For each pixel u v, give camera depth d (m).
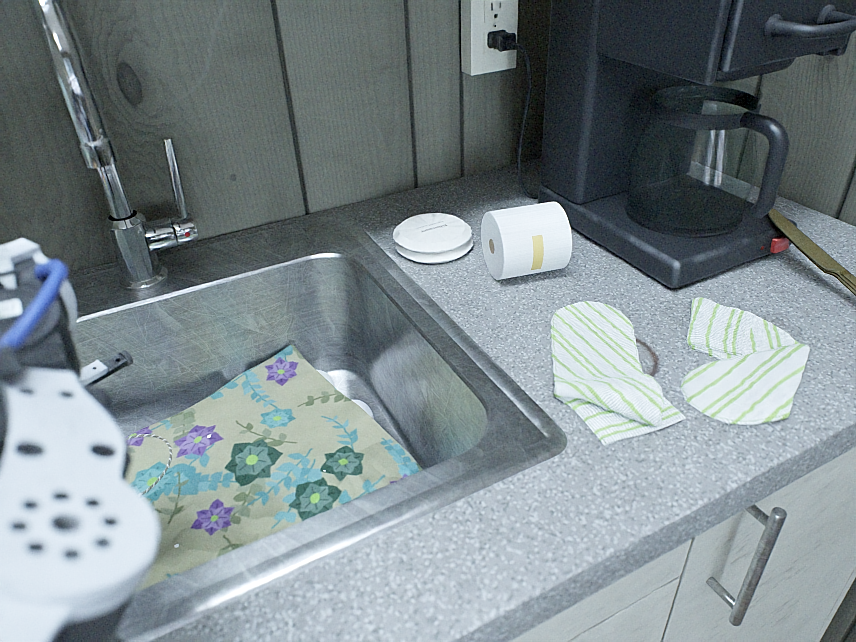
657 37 0.606
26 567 0.194
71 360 0.315
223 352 0.789
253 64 0.767
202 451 0.692
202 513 0.636
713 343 0.606
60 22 0.447
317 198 0.891
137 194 0.778
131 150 0.751
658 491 0.477
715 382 0.568
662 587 0.619
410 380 0.708
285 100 0.805
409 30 0.836
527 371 0.596
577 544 0.443
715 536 0.616
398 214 0.880
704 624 0.733
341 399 0.764
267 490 0.654
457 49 0.879
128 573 0.208
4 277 0.339
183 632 0.401
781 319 0.648
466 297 0.703
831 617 1.012
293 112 0.819
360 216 0.880
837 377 0.574
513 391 0.568
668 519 0.457
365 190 0.919
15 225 0.733
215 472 0.671
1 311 0.305
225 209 0.838
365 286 0.768
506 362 0.608
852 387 0.562
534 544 0.444
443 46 0.867
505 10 0.851
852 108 0.823
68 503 0.222
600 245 0.788
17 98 0.675
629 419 0.535
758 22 0.557
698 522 0.478
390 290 0.716
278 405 0.758
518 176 0.889
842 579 0.926
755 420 0.527
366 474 0.662
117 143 0.740
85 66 0.462
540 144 1.025
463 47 0.874
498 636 0.417
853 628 1.066
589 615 0.569
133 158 0.756
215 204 0.828
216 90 0.762
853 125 0.828
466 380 0.587
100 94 0.708
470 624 0.399
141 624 0.402
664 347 0.618
